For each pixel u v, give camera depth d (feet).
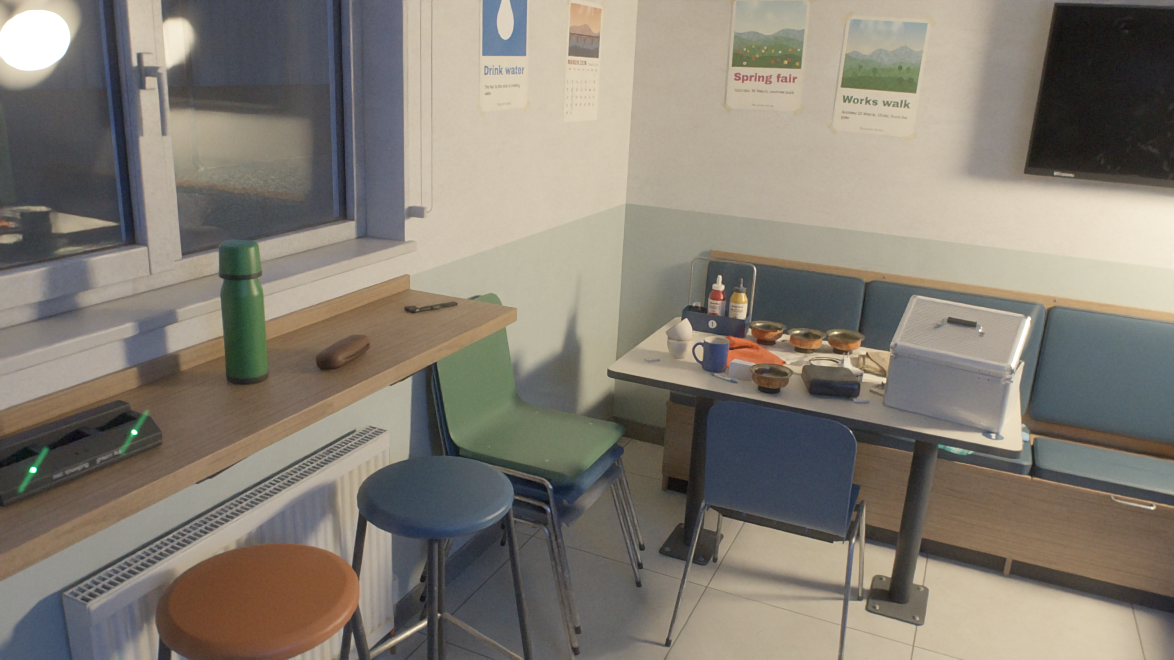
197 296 5.797
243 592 4.978
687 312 10.431
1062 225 10.115
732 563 10.066
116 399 5.157
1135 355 9.946
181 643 4.577
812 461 7.560
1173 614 9.390
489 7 8.350
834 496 7.628
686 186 11.959
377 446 7.293
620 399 13.221
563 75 10.004
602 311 12.278
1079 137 9.591
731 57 11.269
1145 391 9.966
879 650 8.643
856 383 8.440
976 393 7.858
